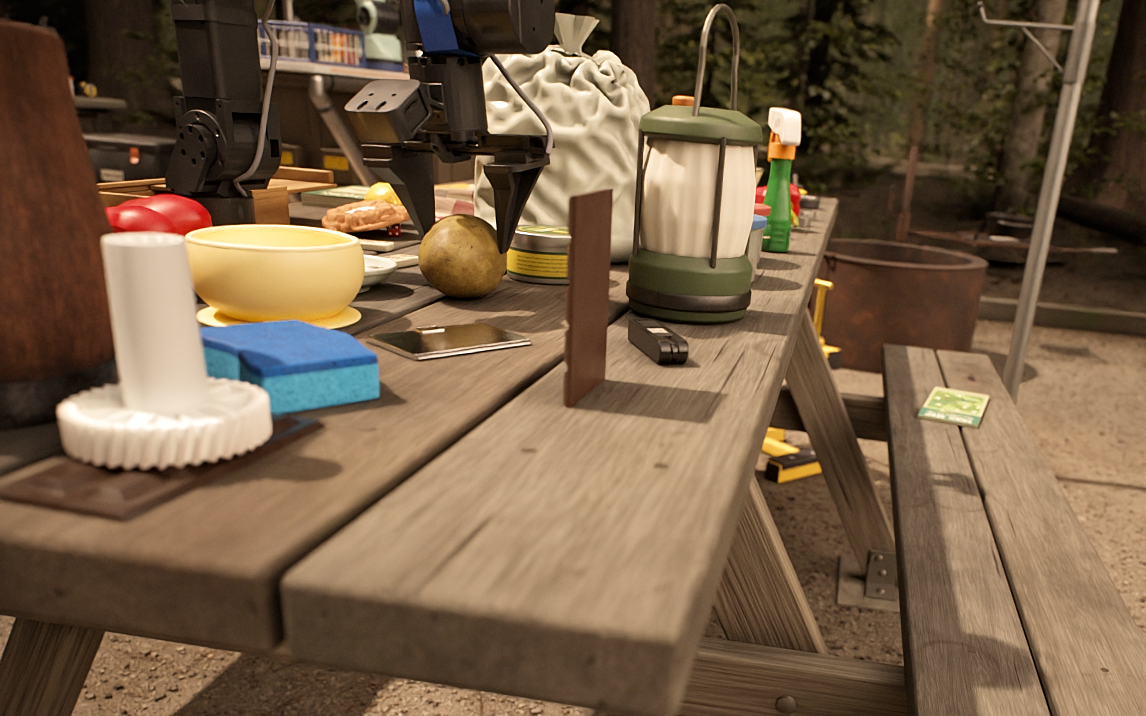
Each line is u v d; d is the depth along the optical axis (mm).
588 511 411
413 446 468
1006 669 908
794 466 2562
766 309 888
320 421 491
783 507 2396
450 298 815
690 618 338
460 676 338
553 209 1015
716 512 422
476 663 335
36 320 429
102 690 1467
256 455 435
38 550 349
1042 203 2509
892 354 2160
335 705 1481
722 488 449
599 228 553
